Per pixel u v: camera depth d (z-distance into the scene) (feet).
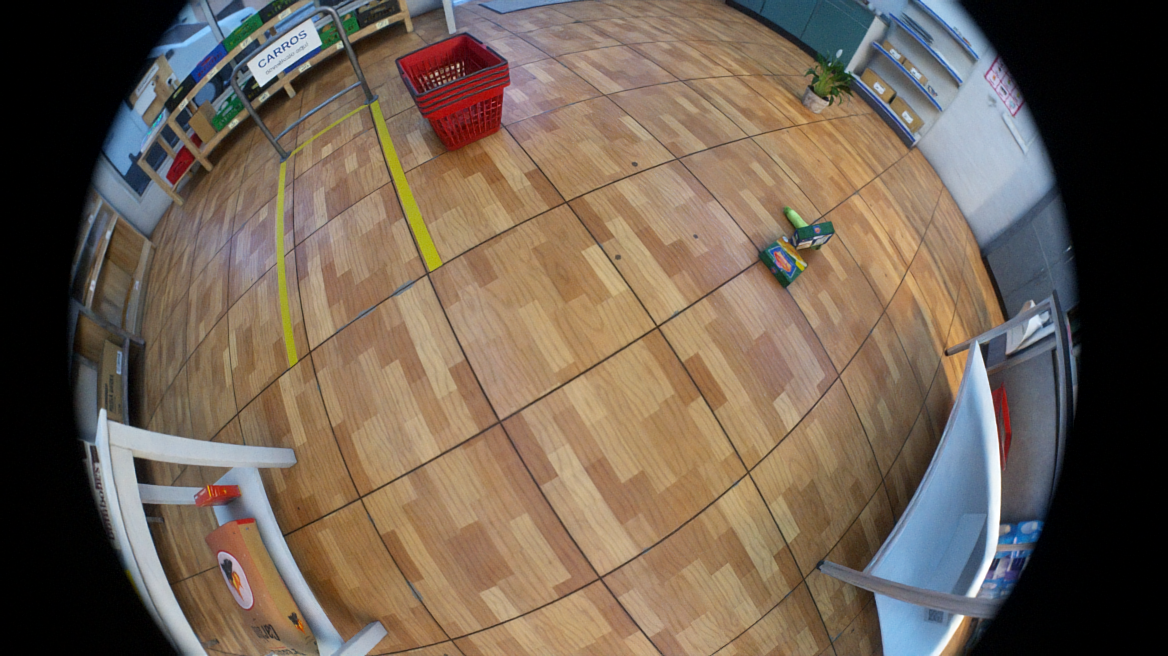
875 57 4.093
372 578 1.929
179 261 2.840
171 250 2.937
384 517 2.124
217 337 2.477
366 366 2.496
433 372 2.509
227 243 2.906
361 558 1.979
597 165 3.198
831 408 2.495
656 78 3.877
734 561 2.093
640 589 2.035
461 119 2.869
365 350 2.537
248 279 2.726
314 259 2.804
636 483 2.307
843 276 2.951
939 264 3.268
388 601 1.871
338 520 2.065
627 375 2.554
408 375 2.492
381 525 2.099
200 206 3.242
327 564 1.906
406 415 2.395
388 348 2.552
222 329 2.513
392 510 2.150
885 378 2.595
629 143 3.333
